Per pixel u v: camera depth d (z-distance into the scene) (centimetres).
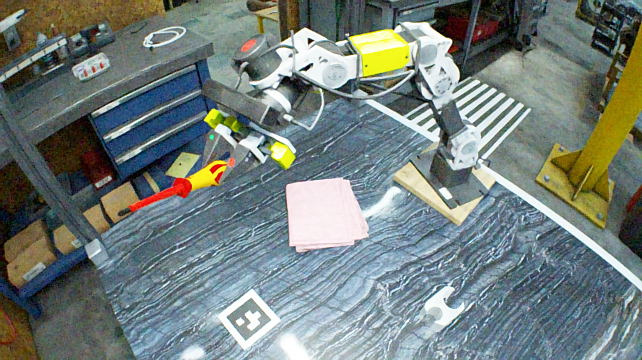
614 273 56.4
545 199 178.3
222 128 46.1
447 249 64.4
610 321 48.5
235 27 372.2
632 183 186.9
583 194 177.3
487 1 388.1
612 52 411.5
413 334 52.4
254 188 76.5
